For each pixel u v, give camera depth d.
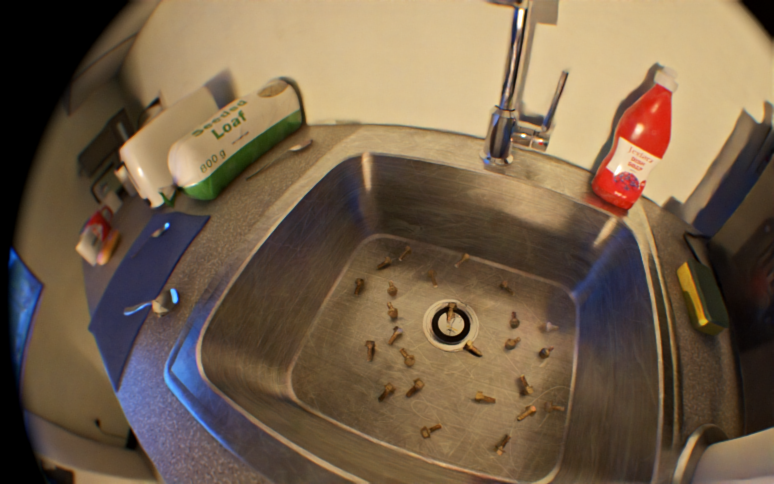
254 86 0.344
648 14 0.090
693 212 0.294
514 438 0.307
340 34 0.250
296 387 0.332
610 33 0.149
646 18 0.097
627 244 0.288
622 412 0.214
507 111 0.259
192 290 0.214
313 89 0.354
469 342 0.359
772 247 0.114
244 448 0.141
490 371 0.355
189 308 0.202
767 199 0.111
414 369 0.354
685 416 0.155
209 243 0.252
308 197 0.300
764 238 0.129
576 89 0.248
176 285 0.218
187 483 0.115
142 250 0.253
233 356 0.232
